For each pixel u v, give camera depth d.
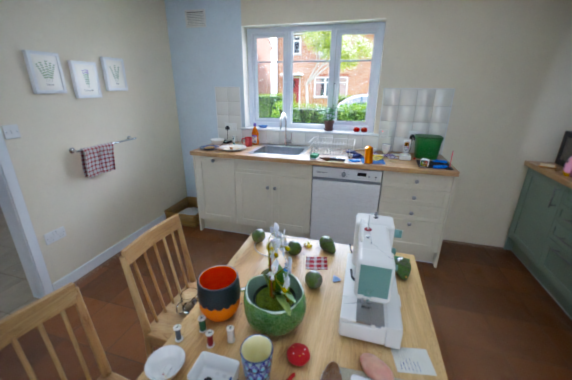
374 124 2.796
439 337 1.804
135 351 1.696
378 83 2.774
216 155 2.706
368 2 2.471
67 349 1.706
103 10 2.314
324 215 2.617
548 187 2.237
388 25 2.485
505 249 2.781
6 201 1.837
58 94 2.041
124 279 2.321
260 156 2.586
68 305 0.967
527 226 2.457
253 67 3.080
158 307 2.032
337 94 2.935
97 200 2.433
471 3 2.279
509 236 2.708
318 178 2.540
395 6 2.426
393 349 0.880
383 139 2.799
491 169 2.624
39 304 0.889
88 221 2.370
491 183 2.661
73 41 2.107
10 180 1.798
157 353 0.822
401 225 2.469
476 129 2.553
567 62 2.232
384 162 2.406
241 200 2.839
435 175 2.251
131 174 2.769
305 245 1.435
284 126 3.178
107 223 2.555
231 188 2.826
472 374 1.574
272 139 3.124
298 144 3.059
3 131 1.744
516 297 2.151
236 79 3.024
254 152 2.729
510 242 2.747
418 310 1.034
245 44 2.964
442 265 2.529
